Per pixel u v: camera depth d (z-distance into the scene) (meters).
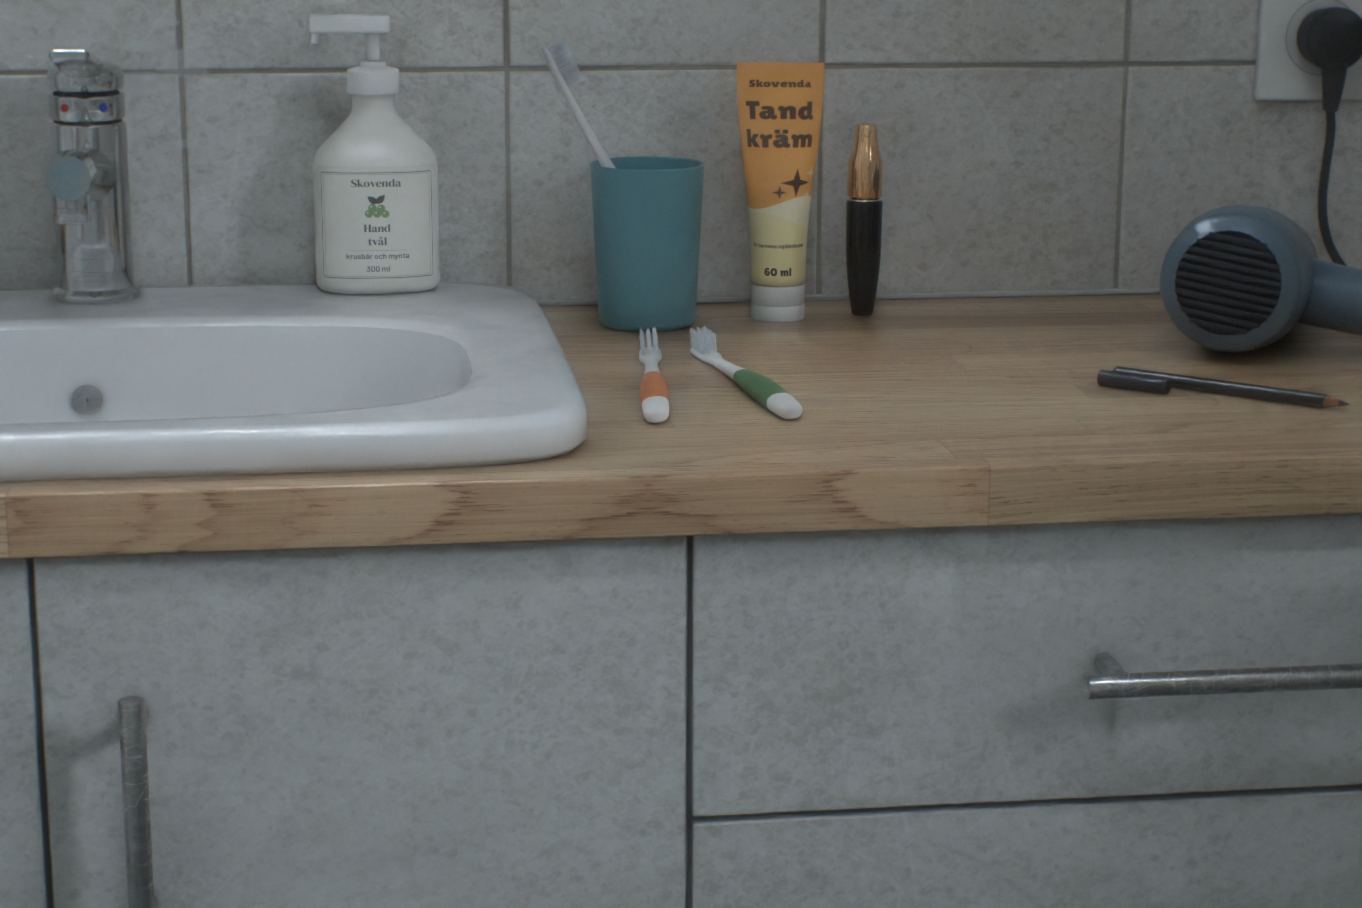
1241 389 1.343
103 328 1.435
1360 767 1.274
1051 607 1.230
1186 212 1.659
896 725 1.233
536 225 1.601
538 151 1.590
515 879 1.224
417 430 1.176
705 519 1.180
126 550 1.145
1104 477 1.203
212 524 1.148
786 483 1.181
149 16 1.538
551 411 1.205
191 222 1.571
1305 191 1.667
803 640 1.216
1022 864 1.260
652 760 1.220
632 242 1.504
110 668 1.172
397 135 1.507
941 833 1.250
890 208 1.631
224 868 1.202
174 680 1.177
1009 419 1.292
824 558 1.208
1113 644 1.239
